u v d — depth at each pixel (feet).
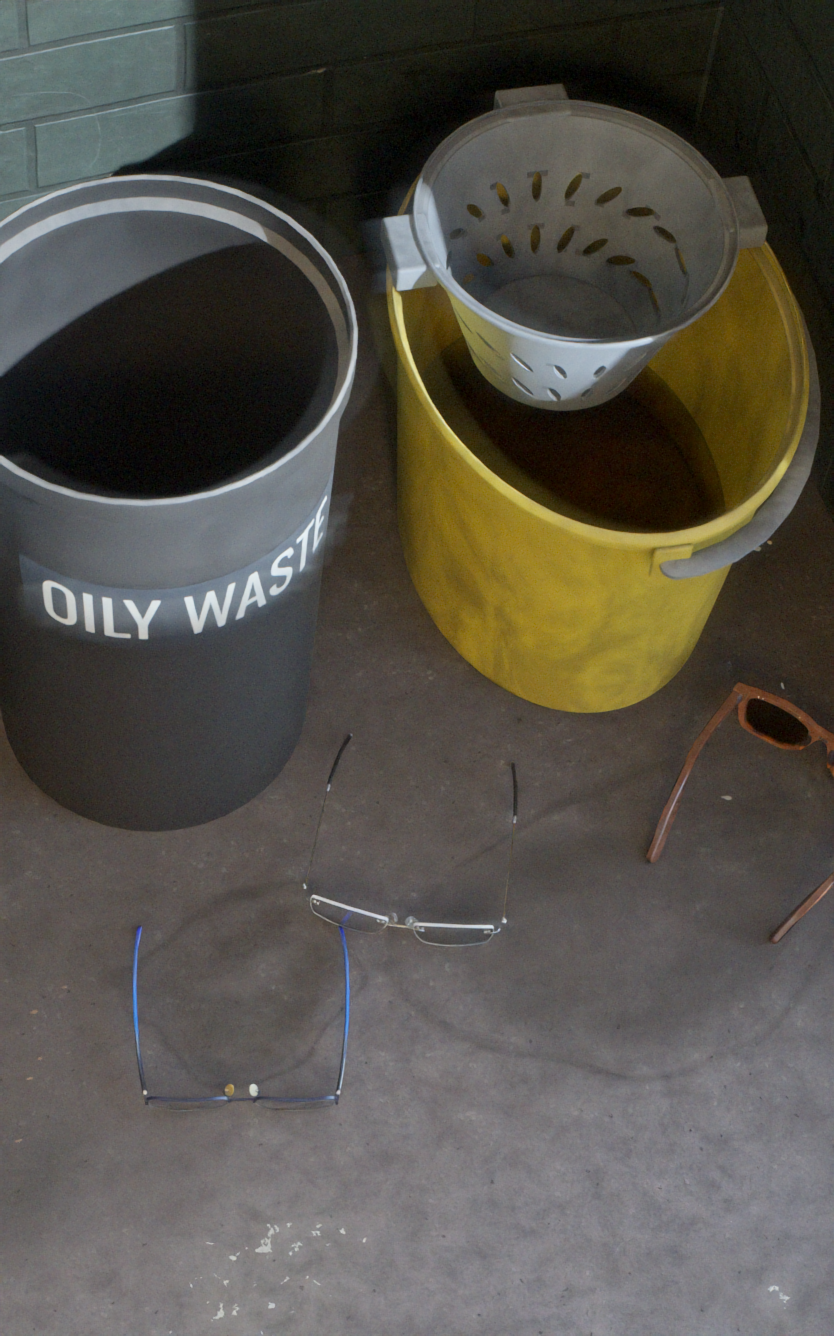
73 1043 6.033
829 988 6.160
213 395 5.803
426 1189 5.942
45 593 5.344
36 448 5.840
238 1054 6.040
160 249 5.391
